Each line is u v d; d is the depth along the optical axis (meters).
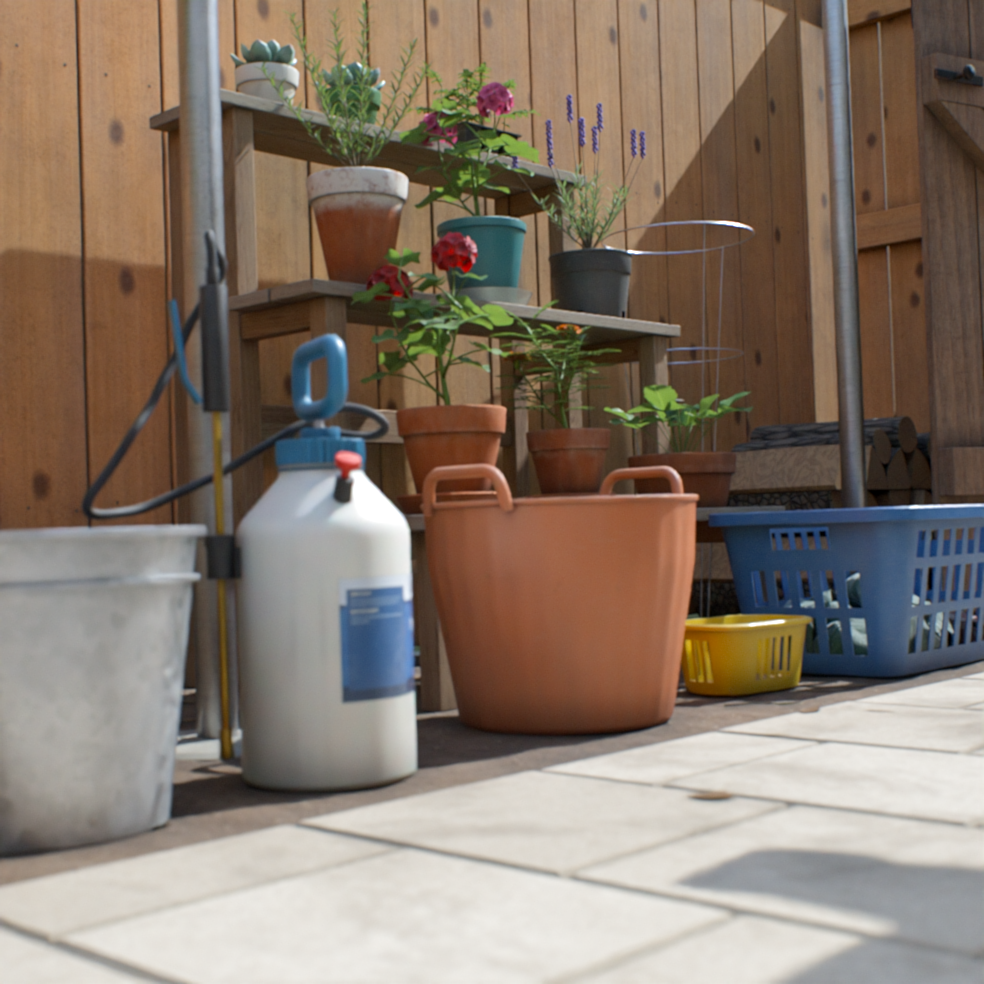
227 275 2.186
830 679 2.075
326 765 1.306
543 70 3.048
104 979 0.775
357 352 2.635
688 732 1.620
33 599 1.080
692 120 3.435
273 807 1.248
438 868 1.000
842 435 2.692
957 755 1.390
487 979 0.751
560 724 1.604
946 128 2.683
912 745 1.457
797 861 0.985
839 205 2.695
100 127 2.266
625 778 1.330
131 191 2.302
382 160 2.523
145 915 0.913
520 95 2.991
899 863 0.970
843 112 2.697
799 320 3.746
